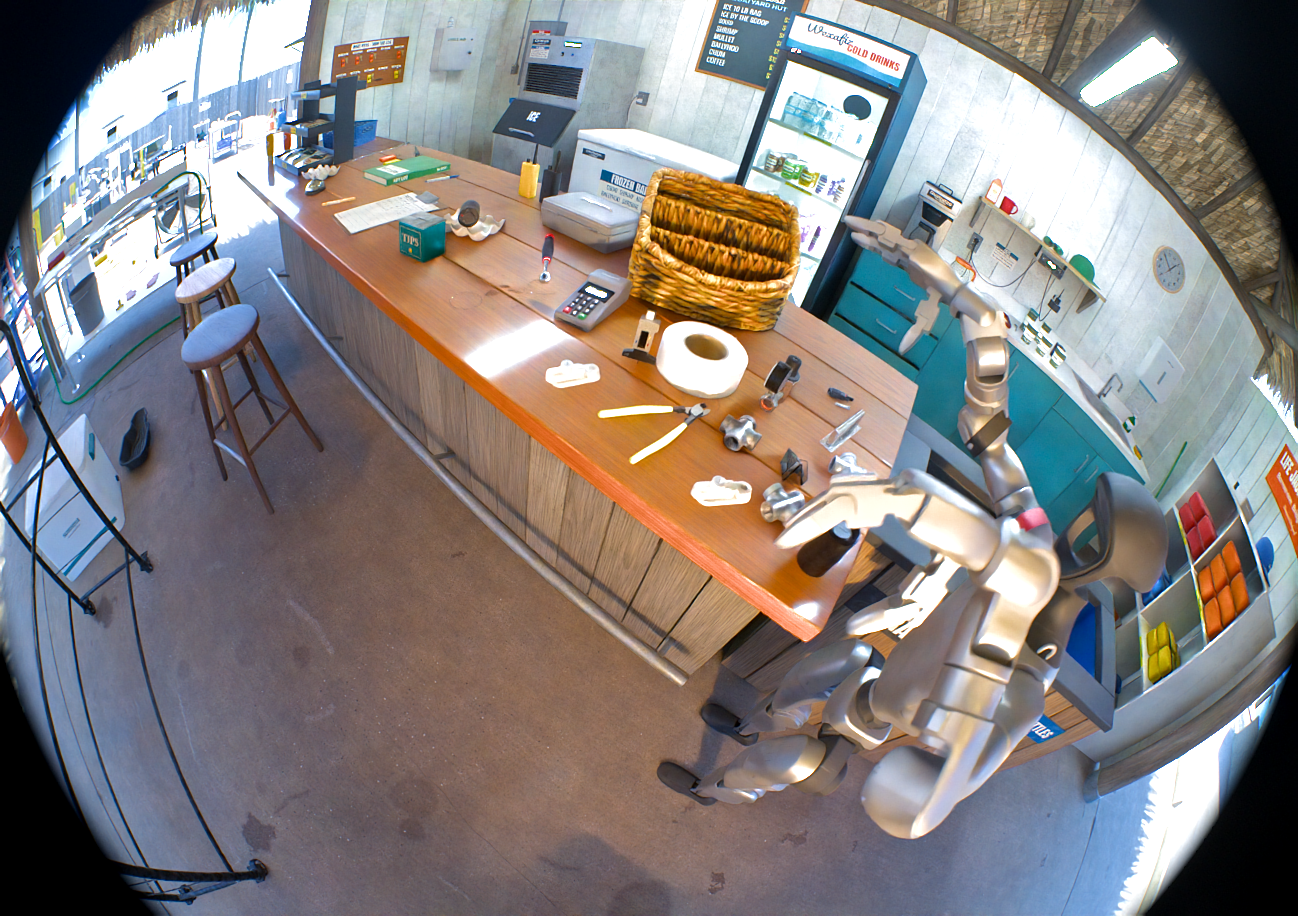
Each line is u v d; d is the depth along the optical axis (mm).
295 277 1991
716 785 953
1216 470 974
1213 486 1010
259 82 7674
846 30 1363
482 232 1000
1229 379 1013
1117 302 1615
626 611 1398
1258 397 700
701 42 2338
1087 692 614
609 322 896
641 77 2747
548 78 2508
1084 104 1217
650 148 2476
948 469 1027
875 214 2463
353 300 1531
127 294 1475
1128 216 1278
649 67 2660
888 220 2415
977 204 1997
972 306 448
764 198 951
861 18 1664
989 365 449
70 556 640
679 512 632
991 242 2067
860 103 1983
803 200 2597
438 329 775
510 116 2734
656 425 733
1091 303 1677
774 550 625
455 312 818
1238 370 911
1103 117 1154
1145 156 1051
